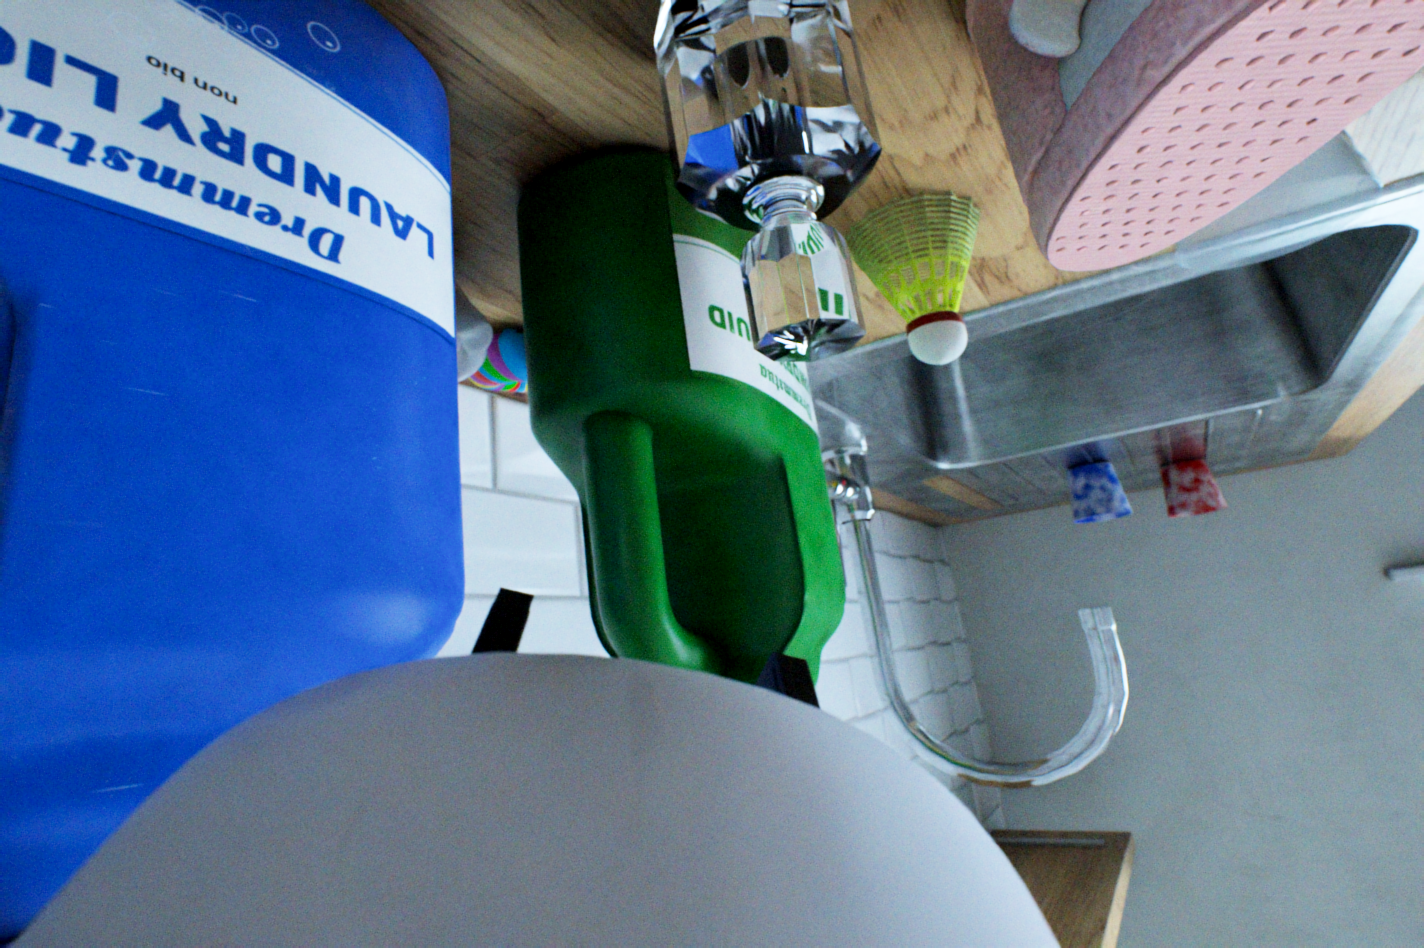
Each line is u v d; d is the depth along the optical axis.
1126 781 1.212
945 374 0.936
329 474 0.163
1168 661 1.213
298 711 0.054
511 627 0.081
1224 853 1.134
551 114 0.267
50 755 0.124
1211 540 1.214
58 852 0.124
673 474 0.296
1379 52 0.153
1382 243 0.478
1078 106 0.181
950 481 1.008
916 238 0.378
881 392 0.760
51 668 0.121
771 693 0.063
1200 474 1.048
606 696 0.054
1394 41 0.151
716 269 0.285
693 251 0.278
